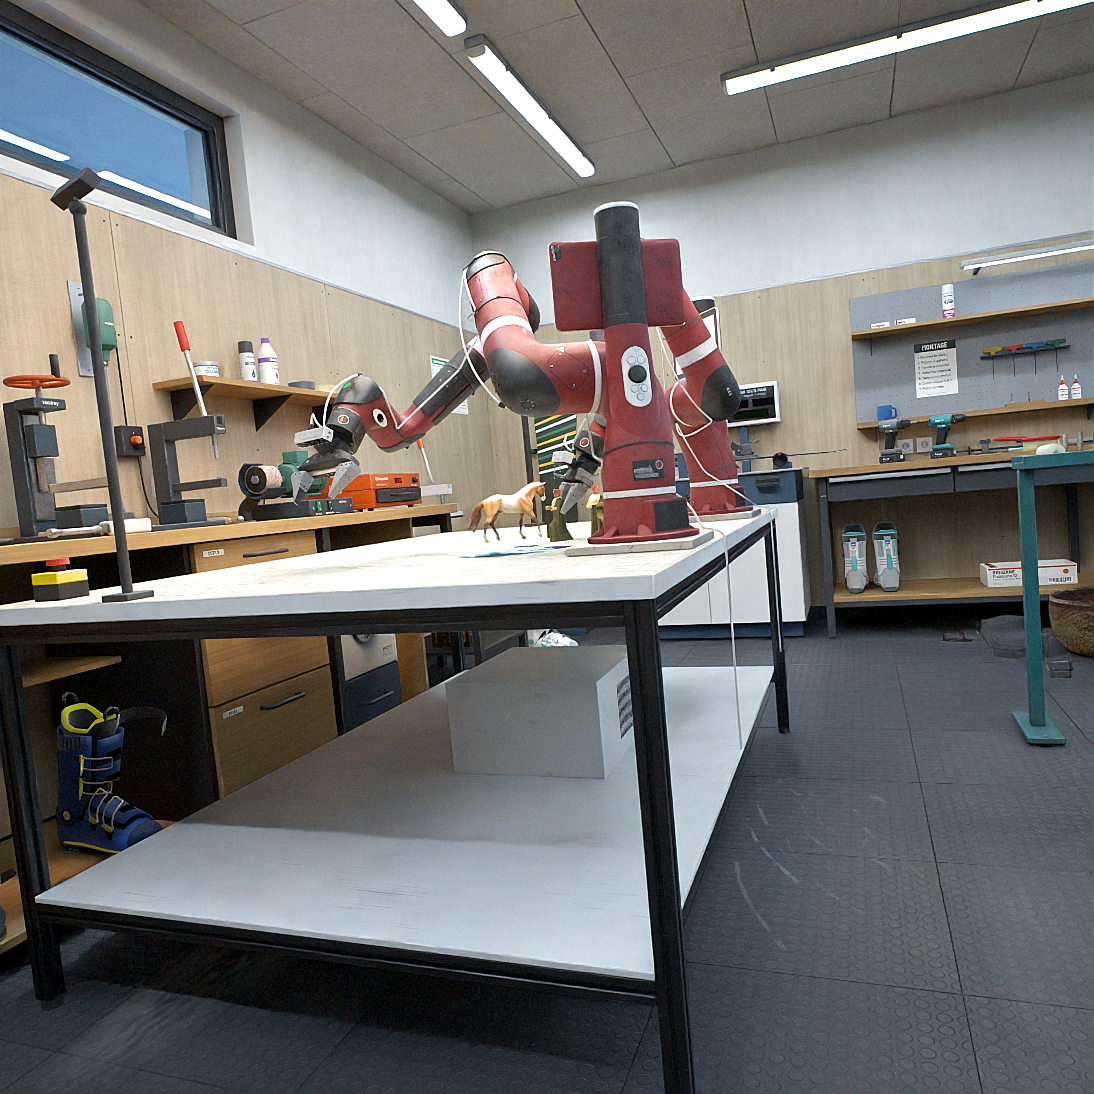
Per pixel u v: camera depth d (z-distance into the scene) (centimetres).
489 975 123.7
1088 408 437.3
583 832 163.5
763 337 494.3
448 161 461.2
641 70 379.8
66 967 174.9
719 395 210.6
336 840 170.9
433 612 120.7
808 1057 127.7
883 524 440.4
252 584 153.6
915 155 456.5
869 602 428.8
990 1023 131.6
